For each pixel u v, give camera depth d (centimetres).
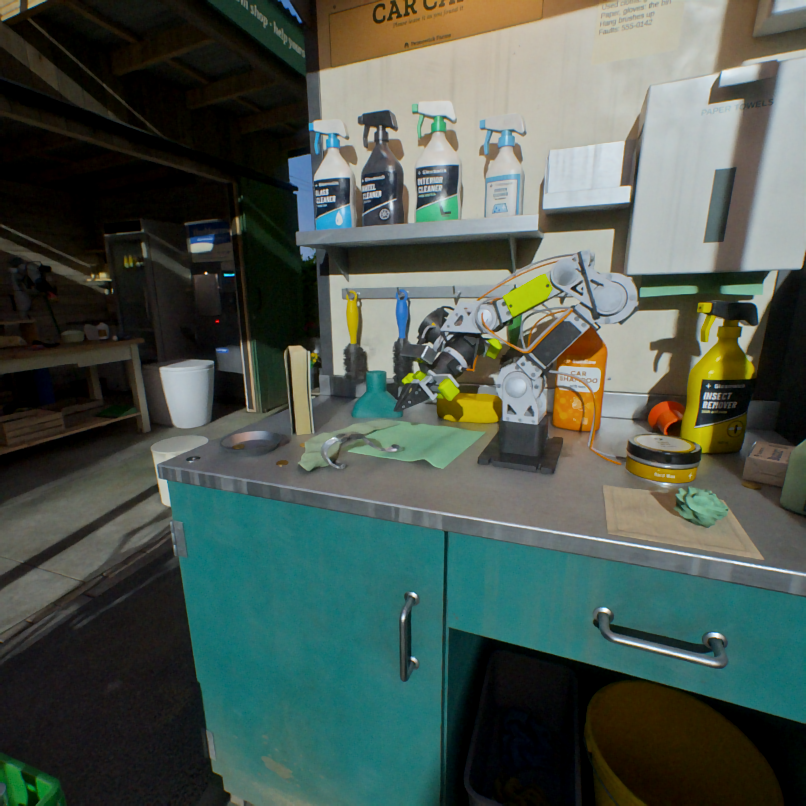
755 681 54.6
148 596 185.1
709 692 56.9
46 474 312.9
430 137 108.5
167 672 147.9
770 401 95.2
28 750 124.5
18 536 232.9
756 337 94.2
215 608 88.8
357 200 118.8
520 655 113.8
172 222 544.4
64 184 572.2
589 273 70.1
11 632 167.7
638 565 55.3
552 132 98.9
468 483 72.7
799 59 73.4
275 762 93.0
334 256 116.6
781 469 68.5
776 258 80.0
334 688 81.8
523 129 92.7
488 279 111.3
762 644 53.3
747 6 83.4
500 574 63.8
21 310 374.6
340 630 77.8
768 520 59.7
